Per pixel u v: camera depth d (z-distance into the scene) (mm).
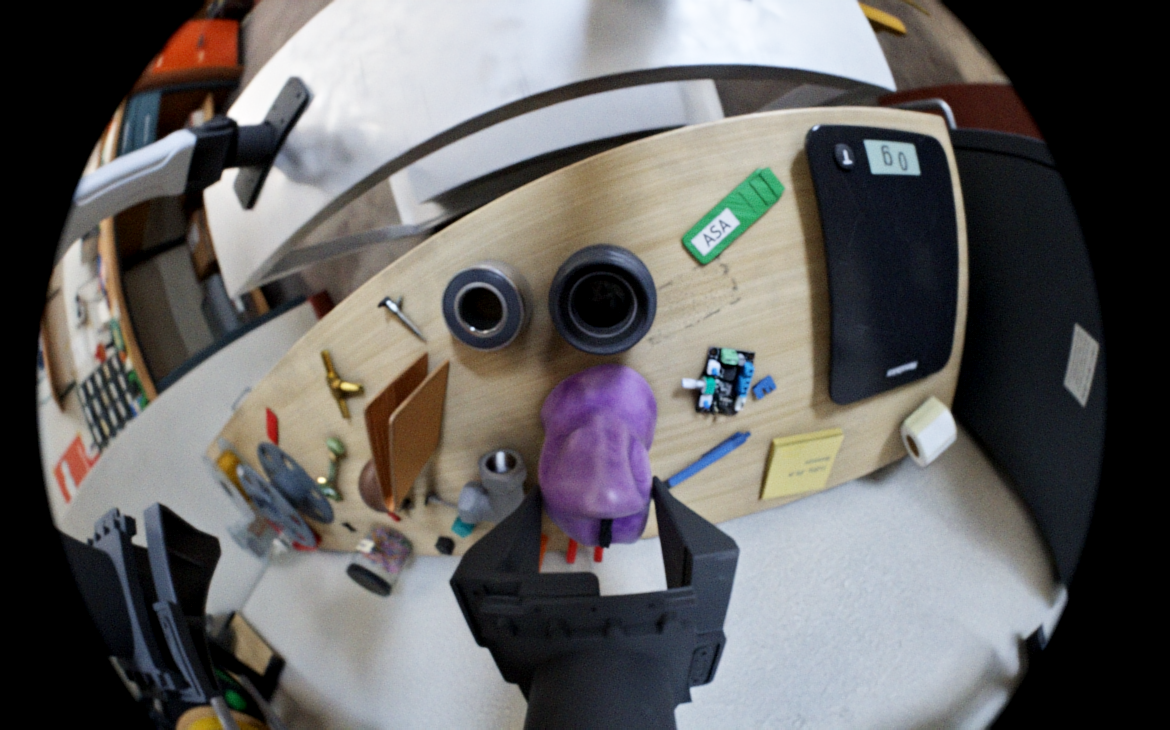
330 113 206
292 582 535
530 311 225
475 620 121
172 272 722
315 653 337
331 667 309
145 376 390
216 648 189
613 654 94
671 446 281
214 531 498
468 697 257
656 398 258
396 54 175
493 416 288
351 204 946
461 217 961
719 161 164
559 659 96
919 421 204
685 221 188
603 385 228
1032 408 84
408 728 218
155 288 618
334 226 994
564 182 185
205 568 88
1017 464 107
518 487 281
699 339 229
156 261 595
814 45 123
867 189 133
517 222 202
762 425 258
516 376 264
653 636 93
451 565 463
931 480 225
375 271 1085
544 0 146
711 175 170
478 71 192
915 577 165
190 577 70
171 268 710
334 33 141
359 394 299
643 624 99
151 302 602
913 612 140
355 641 357
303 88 175
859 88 147
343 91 193
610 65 184
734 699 179
